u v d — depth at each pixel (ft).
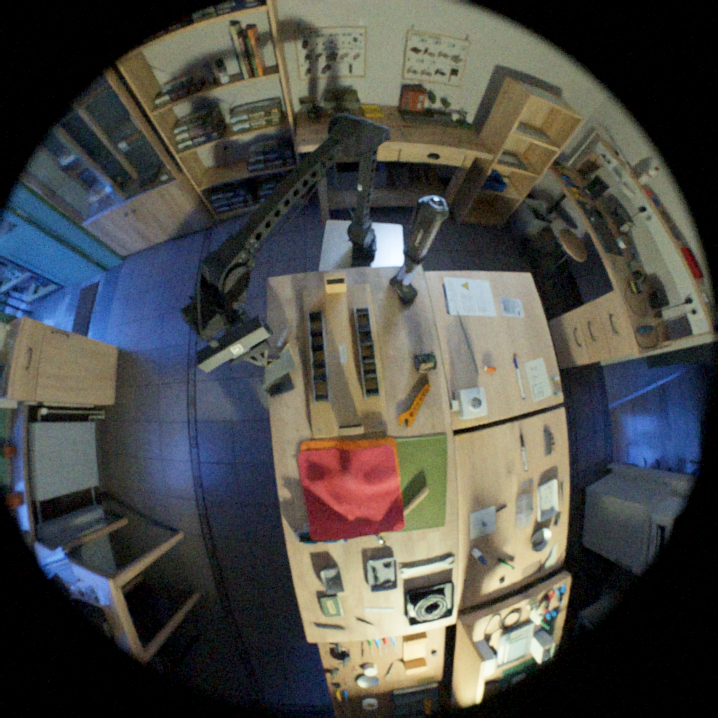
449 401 2.187
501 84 2.796
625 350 2.756
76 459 3.336
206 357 1.020
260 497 4.292
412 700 1.268
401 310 2.218
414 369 2.092
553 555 1.700
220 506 4.212
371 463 1.828
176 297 5.335
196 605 3.473
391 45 2.356
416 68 2.734
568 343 4.301
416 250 1.577
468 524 1.889
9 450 1.873
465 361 2.271
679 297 2.198
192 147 3.451
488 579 1.702
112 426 4.537
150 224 4.793
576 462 4.281
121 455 4.371
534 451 2.038
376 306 2.227
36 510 2.062
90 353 3.915
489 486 1.976
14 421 2.148
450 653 2.317
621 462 4.153
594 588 3.180
